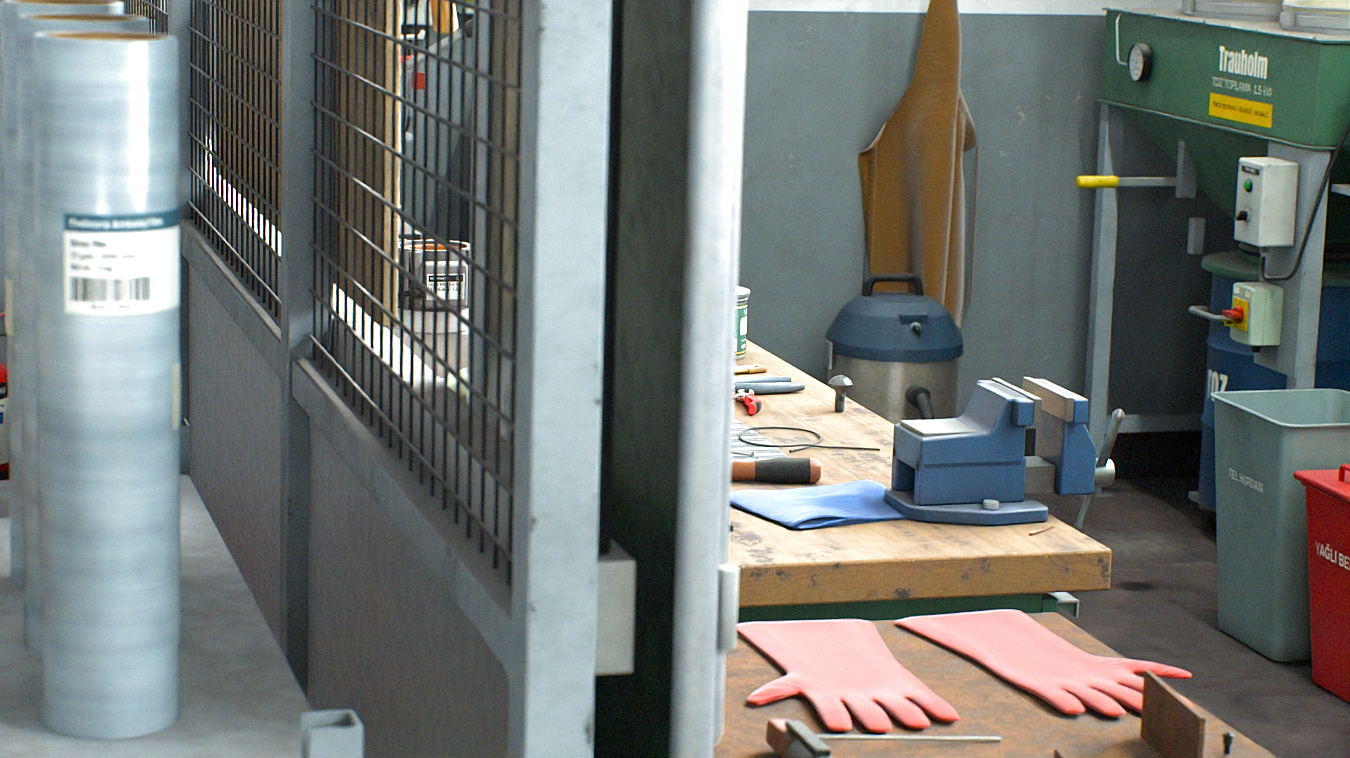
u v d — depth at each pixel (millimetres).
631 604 2074
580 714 2015
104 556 2033
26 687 2176
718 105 1969
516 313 2128
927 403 6749
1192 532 6892
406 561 2554
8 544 2606
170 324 2036
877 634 2785
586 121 1936
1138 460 7470
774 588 2907
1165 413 7466
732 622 2077
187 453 2907
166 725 2085
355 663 2831
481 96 2660
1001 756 2435
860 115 7079
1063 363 7358
